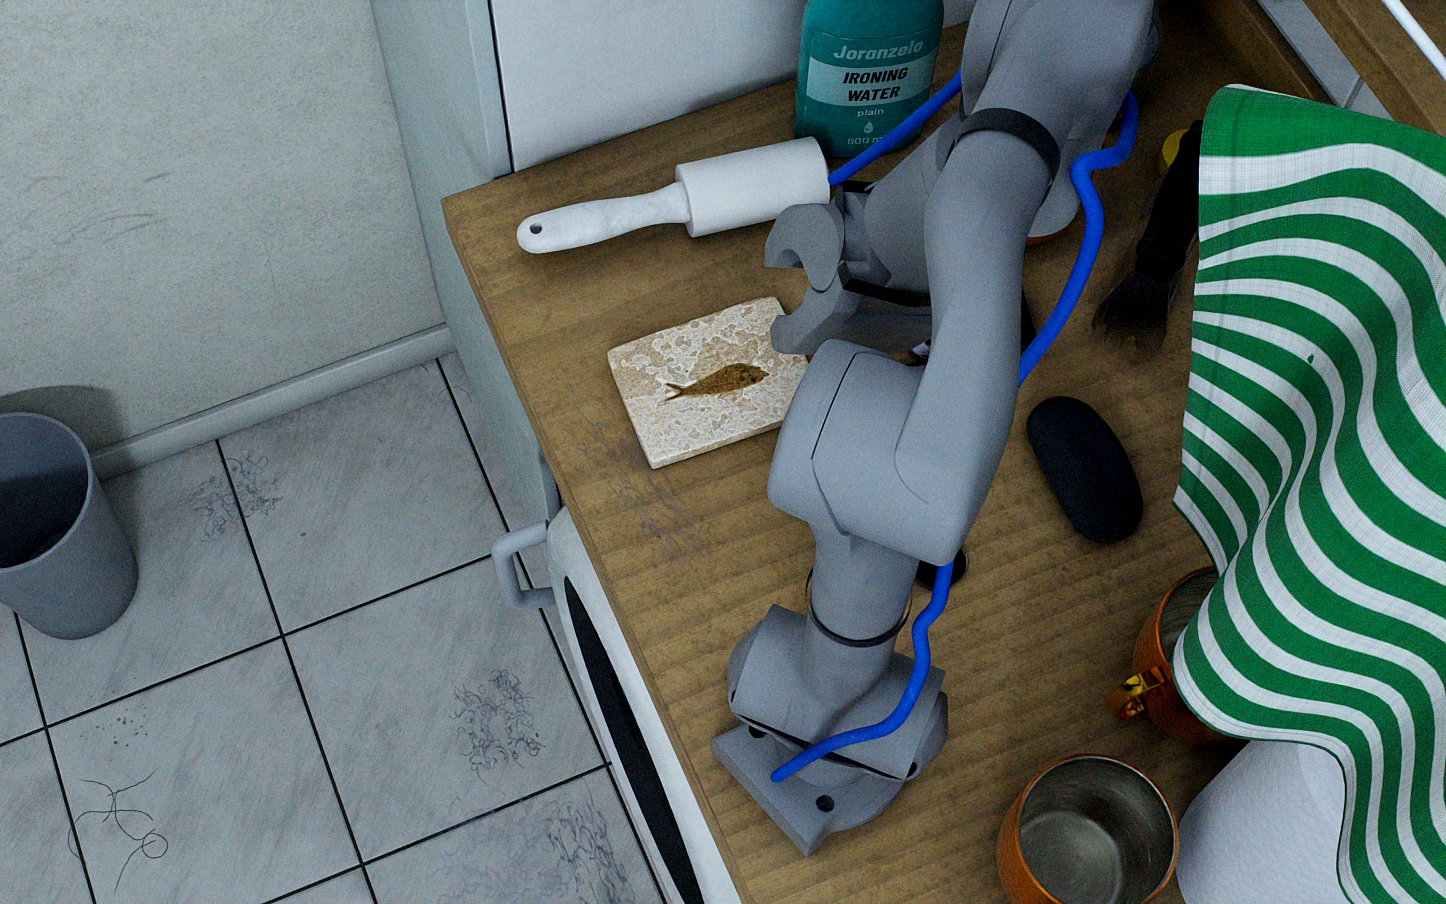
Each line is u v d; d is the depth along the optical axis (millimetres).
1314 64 1213
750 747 1013
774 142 1252
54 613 1912
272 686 1989
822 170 1183
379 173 1851
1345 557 471
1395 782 515
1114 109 713
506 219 1216
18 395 1903
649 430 1128
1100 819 1018
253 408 2113
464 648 2017
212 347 1989
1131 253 1215
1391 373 439
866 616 740
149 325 1901
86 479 1951
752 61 1243
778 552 1101
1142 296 1097
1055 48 688
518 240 1174
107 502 1912
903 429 593
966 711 1054
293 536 2078
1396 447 436
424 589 2050
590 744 1966
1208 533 614
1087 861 1011
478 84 1140
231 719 1969
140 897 1870
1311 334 498
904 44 1136
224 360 2021
